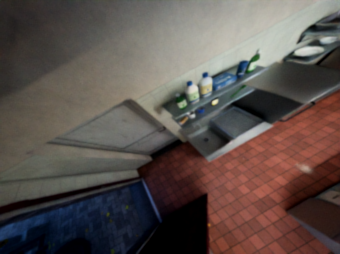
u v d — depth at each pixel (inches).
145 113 47.48
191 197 72.61
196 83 37.49
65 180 46.84
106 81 23.20
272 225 55.57
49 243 82.87
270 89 42.78
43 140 28.03
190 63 29.46
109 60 20.33
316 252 47.63
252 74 34.27
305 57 47.61
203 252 25.28
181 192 76.00
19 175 34.49
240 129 58.10
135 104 40.39
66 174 47.64
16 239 77.20
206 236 30.12
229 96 45.58
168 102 39.00
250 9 24.79
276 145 75.08
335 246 36.59
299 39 44.80
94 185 55.20
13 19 12.66
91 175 58.10
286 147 72.71
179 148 95.65
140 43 20.39
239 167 74.19
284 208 57.63
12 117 20.67
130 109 41.70
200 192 72.70
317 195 54.46
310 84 38.97
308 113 80.63
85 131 40.33
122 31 17.86
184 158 89.19
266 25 30.79
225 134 58.99
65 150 38.72
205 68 33.55
